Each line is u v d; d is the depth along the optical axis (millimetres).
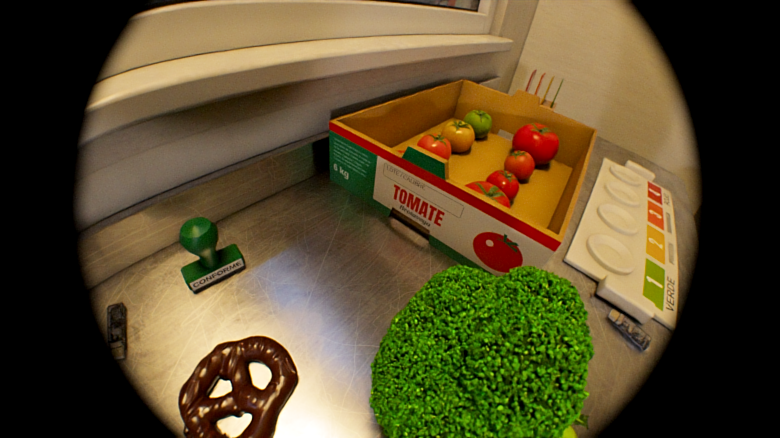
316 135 396
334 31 364
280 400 184
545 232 238
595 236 364
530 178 485
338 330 245
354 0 377
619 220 416
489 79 797
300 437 177
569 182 436
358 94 428
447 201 292
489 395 108
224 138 297
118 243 238
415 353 142
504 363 111
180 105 212
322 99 378
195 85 213
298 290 270
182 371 196
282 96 326
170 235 282
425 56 445
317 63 297
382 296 277
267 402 180
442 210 302
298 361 219
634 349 251
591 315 283
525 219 249
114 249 236
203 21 240
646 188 520
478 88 595
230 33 266
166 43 224
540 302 133
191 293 250
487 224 272
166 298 241
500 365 115
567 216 260
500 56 799
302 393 201
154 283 250
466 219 286
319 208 366
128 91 176
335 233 335
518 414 99
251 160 329
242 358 202
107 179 218
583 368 105
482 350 120
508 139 618
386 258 315
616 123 839
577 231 382
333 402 199
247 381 192
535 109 539
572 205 276
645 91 740
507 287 148
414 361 139
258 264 287
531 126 500
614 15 702
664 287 311
